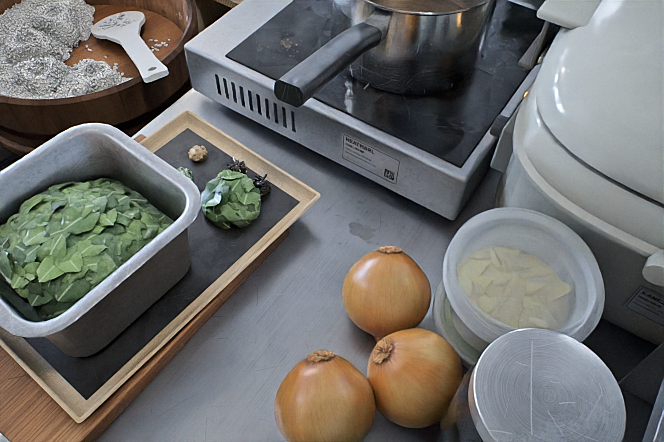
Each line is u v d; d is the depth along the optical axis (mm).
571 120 440
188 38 804
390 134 591
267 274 583
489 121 603
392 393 450
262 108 665
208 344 537
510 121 536
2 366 497
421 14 537
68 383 486
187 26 819
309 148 667
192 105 726
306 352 535
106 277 462
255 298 567
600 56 456
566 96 448
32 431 466
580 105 438
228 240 574
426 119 602
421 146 579
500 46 678
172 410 500
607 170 430
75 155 528
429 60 586
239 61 651
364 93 624
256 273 584
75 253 462
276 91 460
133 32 860
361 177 662
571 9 500
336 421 427
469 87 634
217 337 542
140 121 797
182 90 833
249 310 559
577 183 456
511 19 710
